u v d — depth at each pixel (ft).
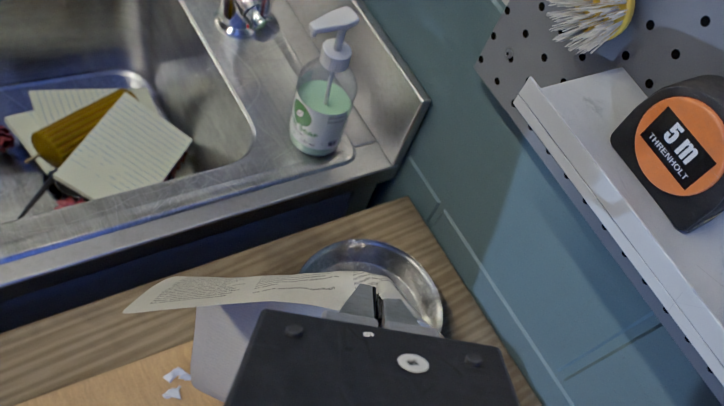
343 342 0.686
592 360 1.819
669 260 0.982
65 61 2.779
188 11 2.298
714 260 1.086
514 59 1.542
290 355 0.637
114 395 1.617
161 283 1.102
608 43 1.304
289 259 2.007
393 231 2.203
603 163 1.115
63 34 2.665
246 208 1.972
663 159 1.048
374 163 2.245
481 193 1.969
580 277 1.730
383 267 2.064
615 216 1.042
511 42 1.531
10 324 1.843
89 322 1.701
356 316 0.789
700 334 0.982
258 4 2.132
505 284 2.032
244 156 2.061
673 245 1.069
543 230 1.789
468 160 1.966
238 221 1.995
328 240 2.093
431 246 2.228
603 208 1.058
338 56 1.829
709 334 0.968
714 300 1.035
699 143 0.983
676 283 0.986
